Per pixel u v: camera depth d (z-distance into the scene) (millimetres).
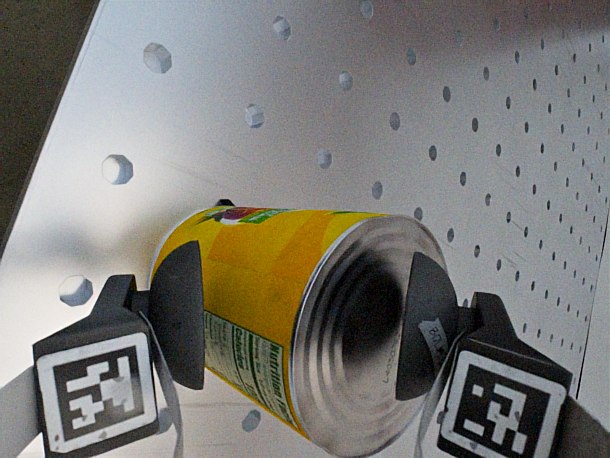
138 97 166
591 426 62
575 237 571
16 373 145
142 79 167
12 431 62
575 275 587
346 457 116
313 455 251
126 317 77
